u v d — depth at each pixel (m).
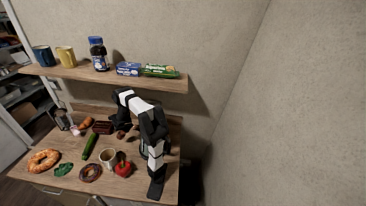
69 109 1.036
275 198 0.390
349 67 0.247
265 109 0.496
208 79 0.784
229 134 0.781
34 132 1.778
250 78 0.627
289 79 0.400
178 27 0.623
